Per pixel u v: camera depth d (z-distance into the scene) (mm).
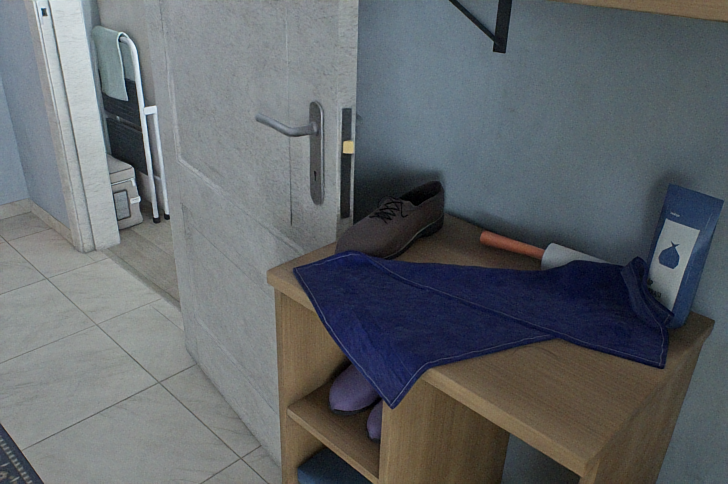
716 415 996
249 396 1832
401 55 1216
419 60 1190
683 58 870
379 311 915
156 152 3140
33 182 3059
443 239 1134
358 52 1293
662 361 833
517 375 805
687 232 843
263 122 1187
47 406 1986
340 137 1120
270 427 1757
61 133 2598
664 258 869
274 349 1600
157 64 1748
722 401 982
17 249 2869
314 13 1075
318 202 1214
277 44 1207
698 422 1021
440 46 1146
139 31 2886
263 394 1751
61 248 2890
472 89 1127
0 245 2898
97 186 2767
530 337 869
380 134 1321
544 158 1069
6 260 2779
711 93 859
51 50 2458
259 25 1244
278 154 1317
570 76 991
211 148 1598
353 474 1210
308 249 1309
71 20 2458
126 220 3067
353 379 1151
